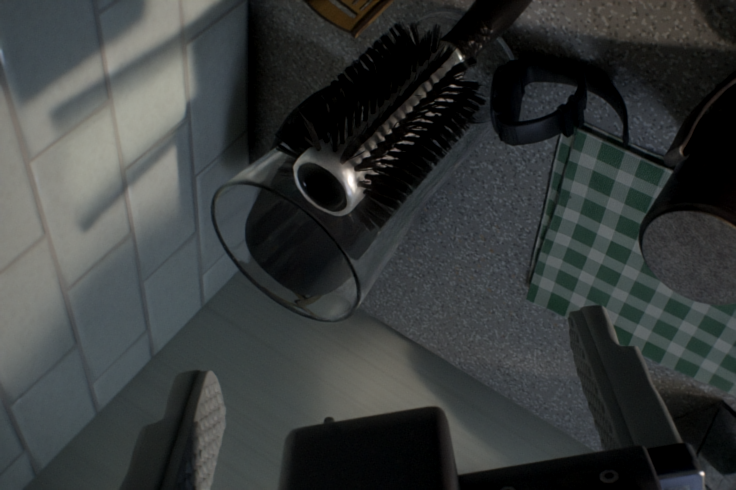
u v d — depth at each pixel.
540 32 0.638
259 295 1.016
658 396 0.231
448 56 0.475
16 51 0.556
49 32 0.572
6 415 0.758
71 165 0.661
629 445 0.217
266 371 0.965
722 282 0.517
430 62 0.486
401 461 0.168
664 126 0.638
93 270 0.761
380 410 0.963
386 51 0.484
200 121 0.788
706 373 0.776
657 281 0.734
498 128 0.631
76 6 0.581
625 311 0.777
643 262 0.727
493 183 0.763
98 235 0.739
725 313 0.719
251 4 0.767
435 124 0.465
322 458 0.172
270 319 1.001
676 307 0.742
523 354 0.903
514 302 0.855
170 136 0.759
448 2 0.661
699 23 0.573
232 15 0.747
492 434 0.970
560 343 0.861
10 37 0.545
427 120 0.474
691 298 0.537
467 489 0.192
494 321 0.891
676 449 0.211
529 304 0.846
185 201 0.837
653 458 0.209
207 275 0.960
